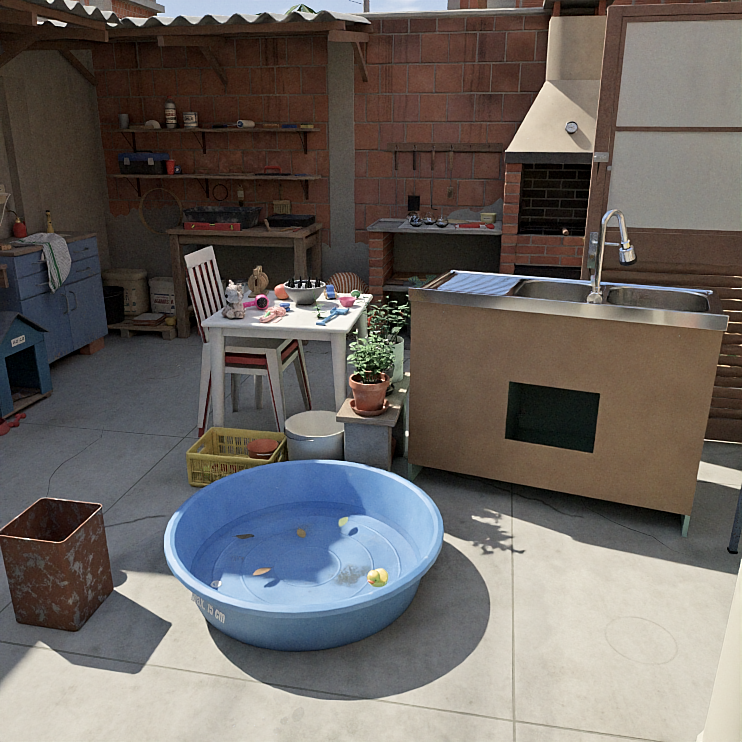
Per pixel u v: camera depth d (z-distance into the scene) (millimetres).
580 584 2436
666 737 1813
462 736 1819
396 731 1835
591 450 3193
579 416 3309
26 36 4167
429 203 5187
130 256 5796
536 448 2844
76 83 5223
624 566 2536
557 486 2859
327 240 5428
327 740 1807
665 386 2567
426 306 2843
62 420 3820
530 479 2898
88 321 4832
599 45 4363
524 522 2823
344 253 5431
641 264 3361
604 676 2020
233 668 2052
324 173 5266
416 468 3187
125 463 3326
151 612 2291
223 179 5430
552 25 4377
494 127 4926
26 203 4668
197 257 3385
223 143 5338
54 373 4565
